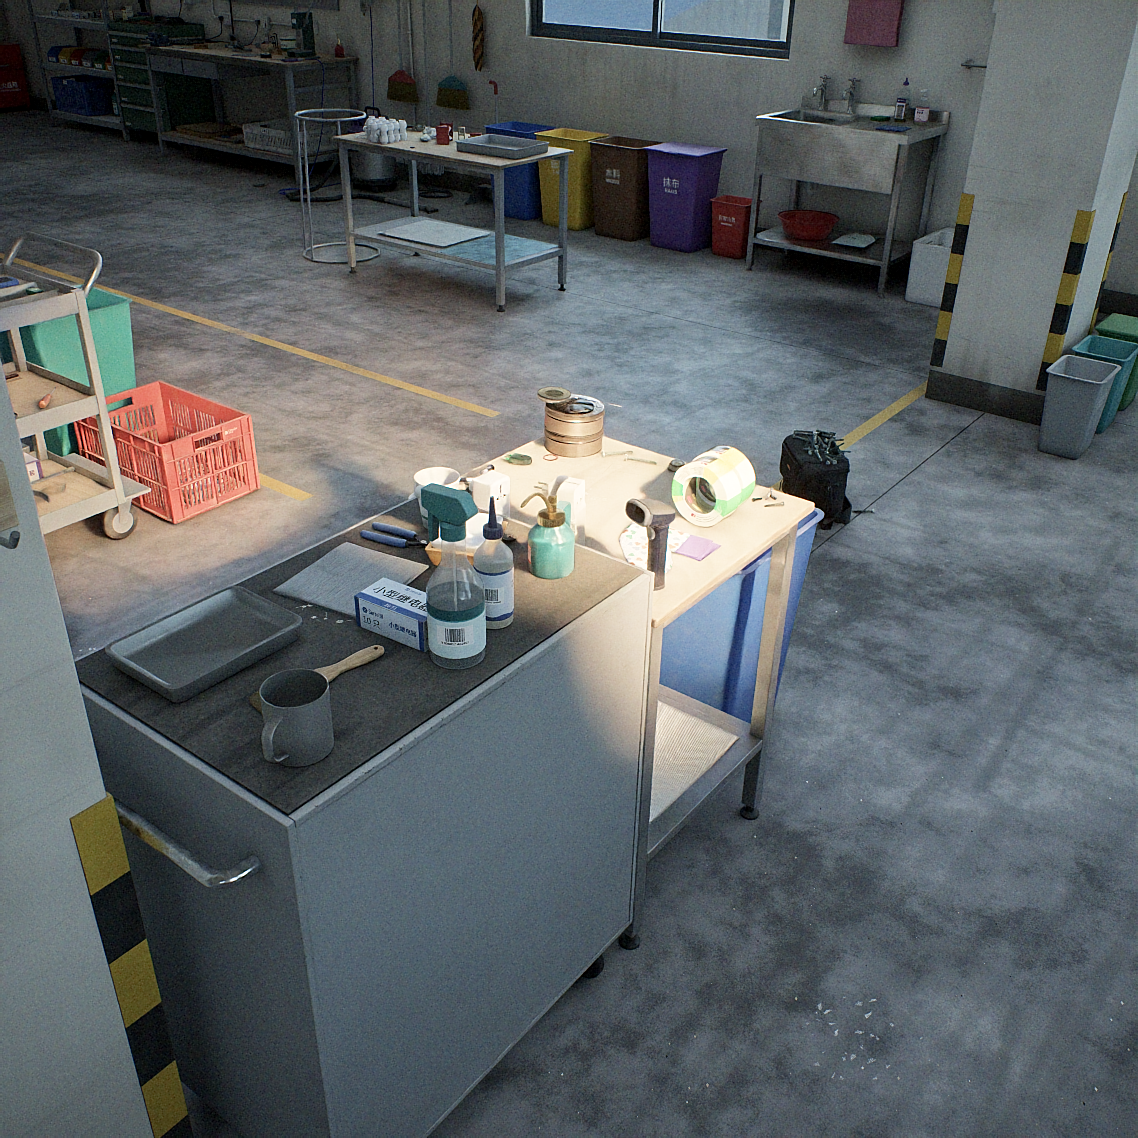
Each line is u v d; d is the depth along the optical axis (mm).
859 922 2344
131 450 3779
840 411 4821
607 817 1936
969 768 2782
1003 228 4509
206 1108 1950
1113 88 4092
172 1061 1583
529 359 5314
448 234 6361
